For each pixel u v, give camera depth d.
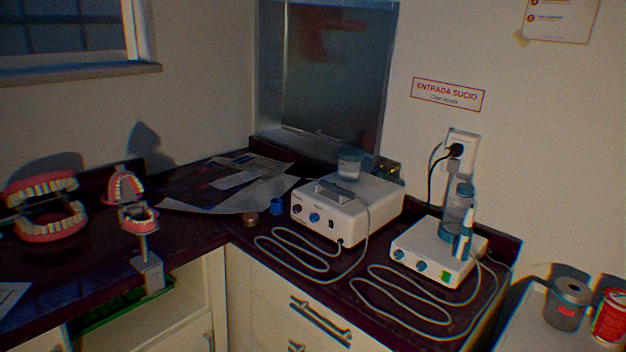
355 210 0.941
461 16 0.931
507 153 0.946
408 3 1.008
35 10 0.986
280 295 0.966
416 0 0.992
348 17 1.287
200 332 1.066
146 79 1.179
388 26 1.201
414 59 1.039
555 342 0.792
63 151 1.064
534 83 0.867
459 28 0.941
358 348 0.824
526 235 0.968
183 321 1.029
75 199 1.095
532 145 0.904
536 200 0.930
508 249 0.972
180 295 1.106
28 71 0.975
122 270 0.835
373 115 1.326
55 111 1.019
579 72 0.806
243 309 1.110
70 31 1.060
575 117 0.832
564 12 0.795
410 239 0.926
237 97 1.466
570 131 0.845
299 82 1.510
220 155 1.462
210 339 1.053
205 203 1.118
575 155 0.851
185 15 1.210
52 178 0.895
